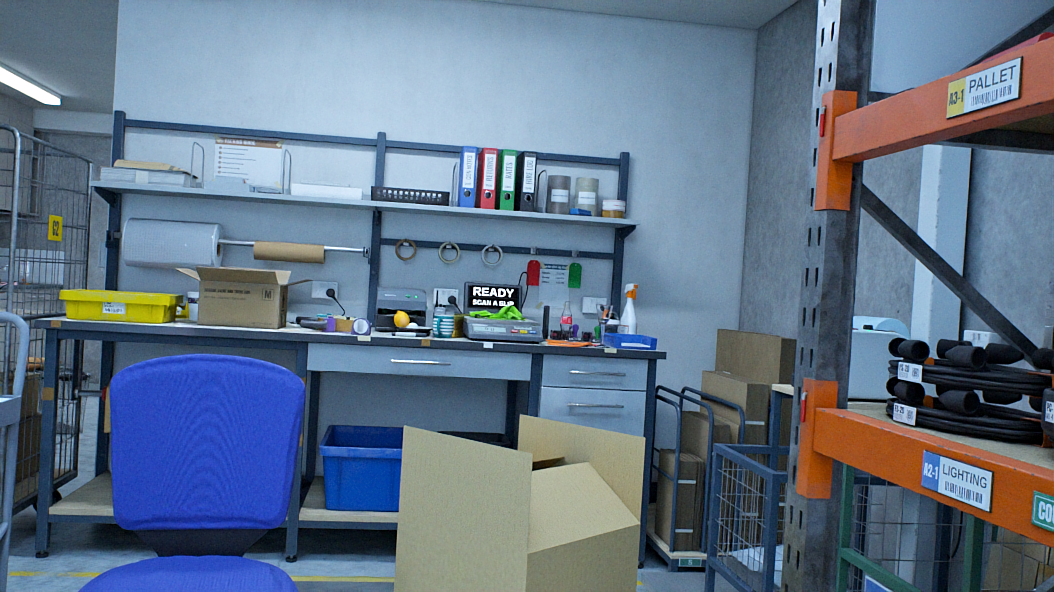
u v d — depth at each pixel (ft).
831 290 5.462
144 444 6.956
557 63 14.198
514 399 14.080
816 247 5.555
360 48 13.784
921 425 4.891
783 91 13.487
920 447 4.352
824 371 5.469
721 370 14.031
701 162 14.555
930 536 8.860
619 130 14.360
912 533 8.882
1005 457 3.952
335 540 12.625
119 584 6.076
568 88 14.232
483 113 14.062
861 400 8.429
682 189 14.524
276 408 7.217
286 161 13.679
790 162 13.101
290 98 13.663
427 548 7.608
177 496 7.008
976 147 5.275
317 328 11.887
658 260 14.500
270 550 11.992
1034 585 7.378
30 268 27.153
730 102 14.594
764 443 11.991
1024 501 3.624
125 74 13.336
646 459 12.136
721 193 14.613
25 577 10.425
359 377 13.909
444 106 13.978
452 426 14.122
